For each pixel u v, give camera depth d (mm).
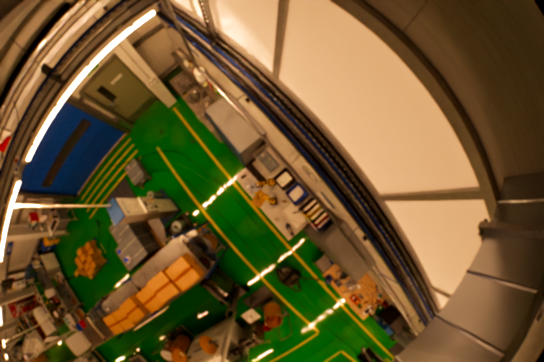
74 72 704
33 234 2884
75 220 4436
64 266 4276
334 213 2800
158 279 2401
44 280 3259
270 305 4016
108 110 3471
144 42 2885
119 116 3942
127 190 4495
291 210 3721
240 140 2793
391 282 2401
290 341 4183
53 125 2352
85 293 4212
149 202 3247
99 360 3890
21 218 2578
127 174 4185
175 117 4690
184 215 4261
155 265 2651
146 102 4493
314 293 4317
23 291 3255
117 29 718
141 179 4208
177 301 4281
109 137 4156
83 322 2842
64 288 3960
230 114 2828
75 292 4196
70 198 4219
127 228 3578
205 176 4560
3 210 623
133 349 4058
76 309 3899
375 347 4099
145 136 4651
